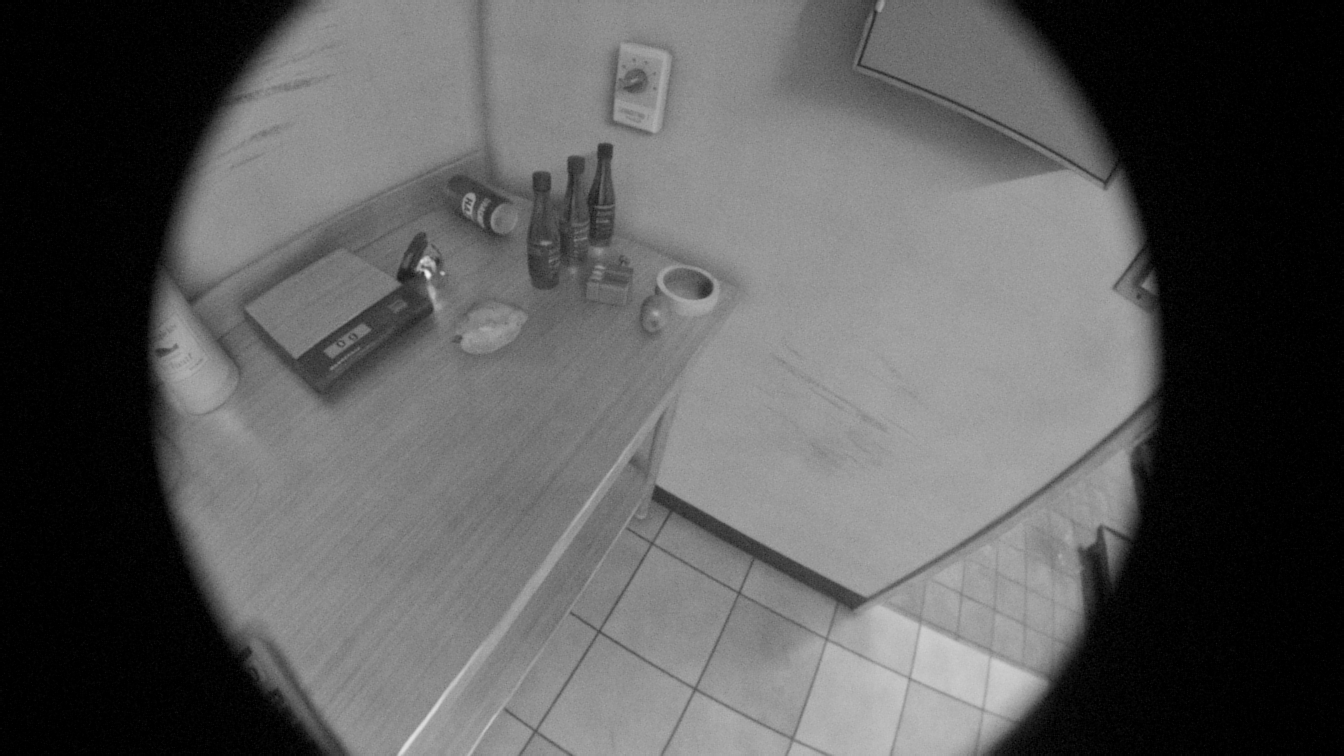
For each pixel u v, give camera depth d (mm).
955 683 1062
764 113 553
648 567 1238
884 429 772
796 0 443
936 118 449
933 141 467
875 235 578
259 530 349
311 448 420
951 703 1020
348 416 456
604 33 580
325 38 451
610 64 608
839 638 1149
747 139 587
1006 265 503
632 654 1068
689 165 656
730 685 1039
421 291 614
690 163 653
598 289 632
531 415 498
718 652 1096
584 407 517
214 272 463
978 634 1171
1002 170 441
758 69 519
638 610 1150
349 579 342
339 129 544
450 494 418
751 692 1031
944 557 880
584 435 491
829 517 1007
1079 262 444
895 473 820
